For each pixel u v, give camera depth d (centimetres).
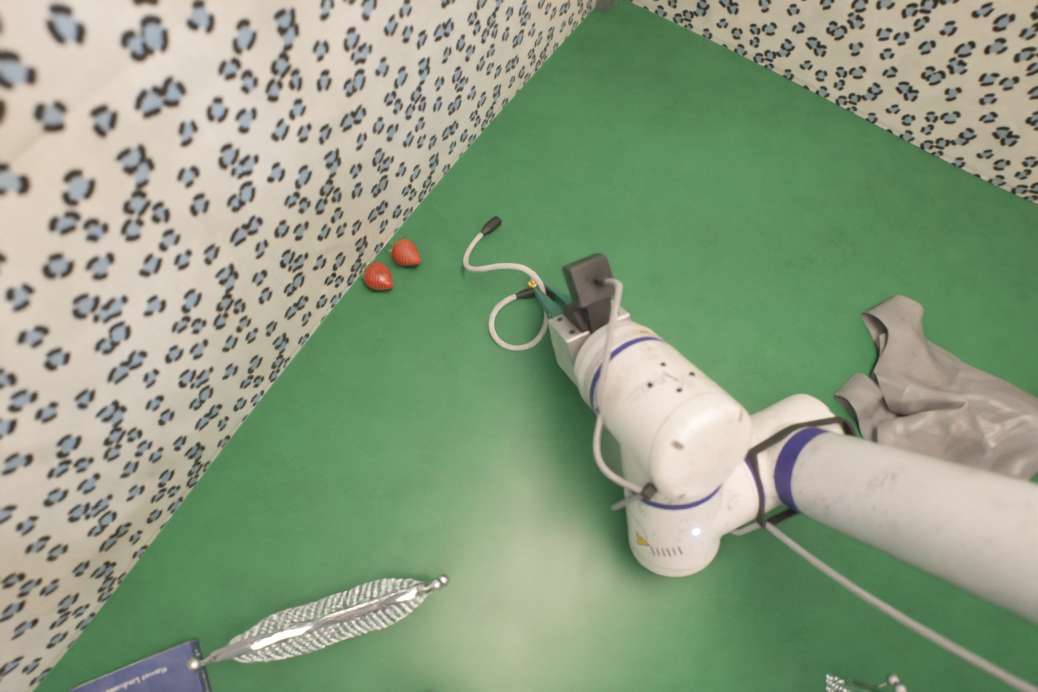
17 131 29.8
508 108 88.5
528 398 72.3
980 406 72.3
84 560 54.8
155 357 49.6
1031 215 85.8
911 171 87.9
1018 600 31.4
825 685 61.5
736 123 89.5
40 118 30.5
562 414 71.8
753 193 84.7
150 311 46.1
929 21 75.5
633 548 59.2
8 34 27.4
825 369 75.1
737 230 82.2
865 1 77.8
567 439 70.7
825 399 73.6
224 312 55.4
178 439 59.4
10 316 35.0
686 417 43.8
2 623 49.1
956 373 75.3
